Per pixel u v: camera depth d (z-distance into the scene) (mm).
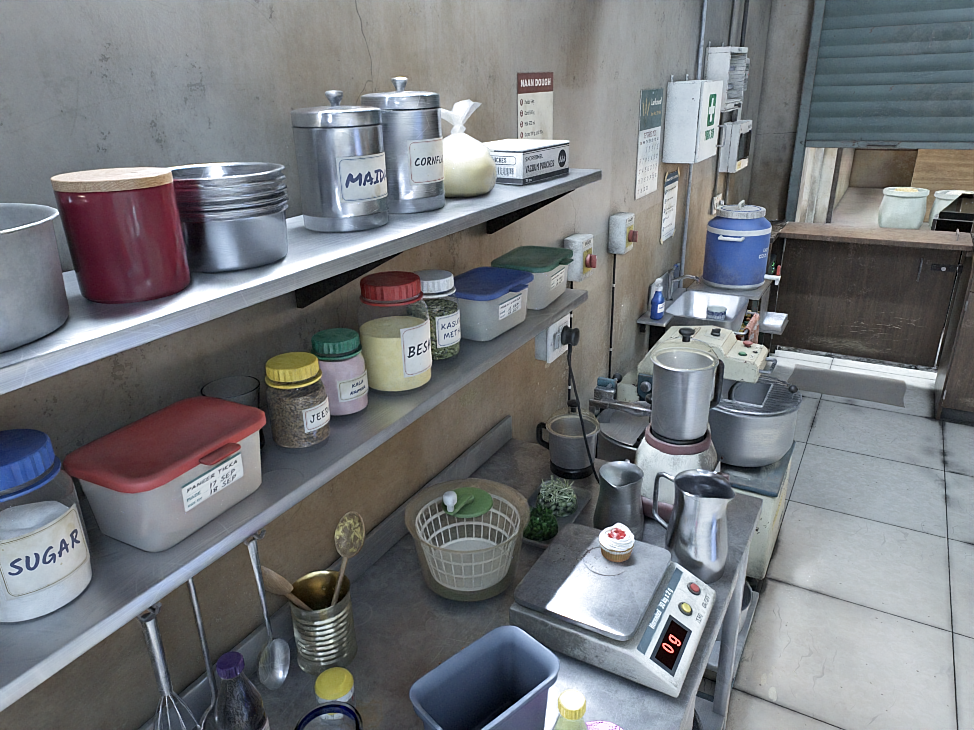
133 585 766
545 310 1614
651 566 1340
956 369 3750
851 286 4327
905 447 3627
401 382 1188
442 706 1068
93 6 841
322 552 1386
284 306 1187
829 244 4308
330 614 1201
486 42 1595
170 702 1108
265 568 1092
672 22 2707
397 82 1136
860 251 4239
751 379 2477
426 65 1417
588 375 2553
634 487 1476
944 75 3917
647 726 1126
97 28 849
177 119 959
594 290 2461
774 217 4642
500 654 1135
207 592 1146
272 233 854
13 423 840
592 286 2437
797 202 4539
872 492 3254
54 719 952
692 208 3449
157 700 1096
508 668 1149
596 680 1212
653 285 3043
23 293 602
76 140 849
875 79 4074
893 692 2224
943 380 3878
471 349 1396
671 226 3163
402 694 1195
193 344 1041
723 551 1413
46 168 825
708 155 2960
